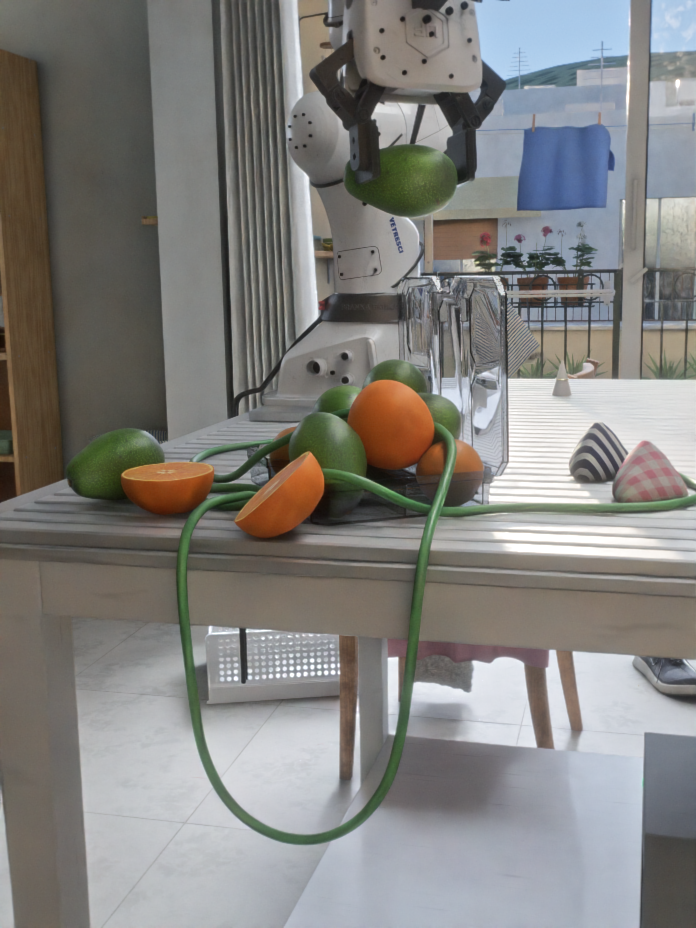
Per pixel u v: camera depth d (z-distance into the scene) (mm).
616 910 1425
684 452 1070
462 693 2773
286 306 3426
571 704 2531
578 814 1676
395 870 1529
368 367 1365
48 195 3987
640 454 829
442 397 873
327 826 2121
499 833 1624
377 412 823
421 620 736
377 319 1363
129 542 775
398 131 1335
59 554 787
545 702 2186
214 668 2730
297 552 744
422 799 1732
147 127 3853
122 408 4059
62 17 3861
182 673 2948
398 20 803
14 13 3901
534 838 1608
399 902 1451
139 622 3388
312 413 828
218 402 3536
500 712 2650
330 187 1331
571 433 1207
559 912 1423
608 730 2537
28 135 3853
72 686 859
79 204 3964
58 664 837
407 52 807
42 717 826
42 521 826
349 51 812
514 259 5181
